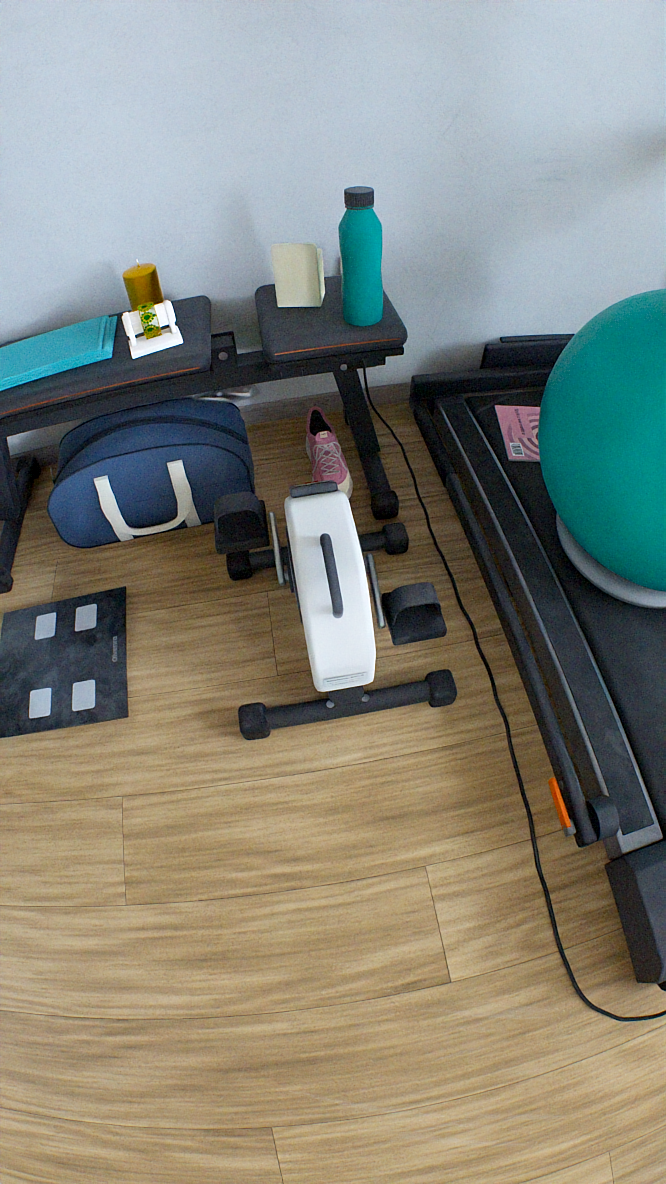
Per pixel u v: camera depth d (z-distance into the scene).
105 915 0.768
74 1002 0.674
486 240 1.156
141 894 0.792
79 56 0.694
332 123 0.906
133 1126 0.546
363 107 0.884
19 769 0.927
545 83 0.846
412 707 0.974
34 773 0.922
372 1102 0.578
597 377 0.730
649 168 1.002
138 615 1.127
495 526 1.107
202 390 1.088
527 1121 0.529
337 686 0.929
